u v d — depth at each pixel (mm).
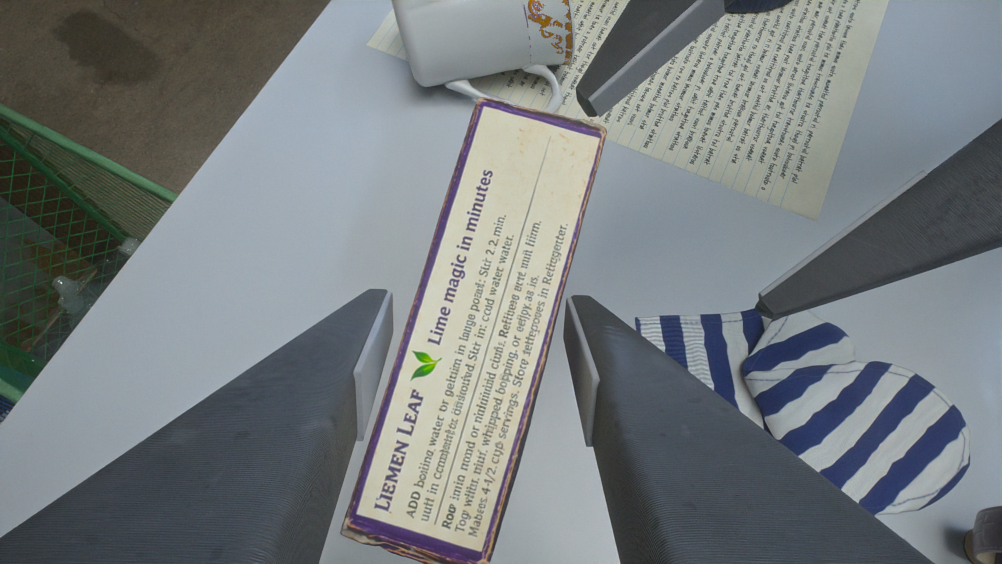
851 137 397
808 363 326
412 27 356
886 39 428
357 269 361
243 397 94
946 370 339
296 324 348
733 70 417
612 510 92
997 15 437
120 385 334
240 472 78
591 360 112
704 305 353
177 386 334
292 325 347
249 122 400
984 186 119
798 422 311
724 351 340
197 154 1325
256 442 84
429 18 355
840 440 310
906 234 123
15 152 859
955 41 428
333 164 388
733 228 372
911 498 312
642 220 374
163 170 1310
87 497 72
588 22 433
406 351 120
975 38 429
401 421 119
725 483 79
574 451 322
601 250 366
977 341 346
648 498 77
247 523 69
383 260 363
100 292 1114
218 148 392
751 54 422
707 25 154
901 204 124
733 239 369
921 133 399
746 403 329
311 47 423
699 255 365
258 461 80
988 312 352
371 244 367
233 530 68
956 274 361
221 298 353
